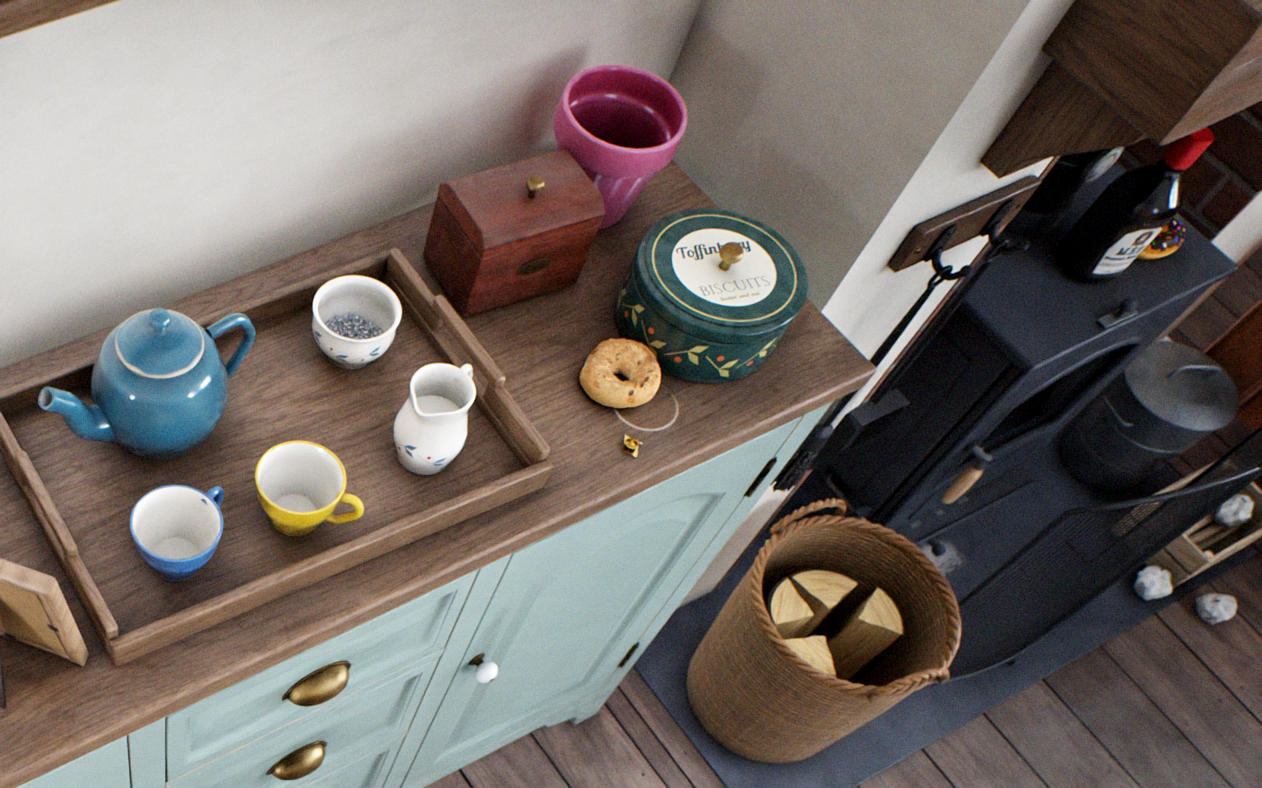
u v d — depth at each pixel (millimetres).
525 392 1264
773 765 2063
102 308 1294
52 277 1221
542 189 1228
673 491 1335
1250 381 2166
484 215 1211
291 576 1123
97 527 1170
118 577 1148
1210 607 2182
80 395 1237
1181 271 1738
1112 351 1928
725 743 2057
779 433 1347
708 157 1436
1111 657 2175
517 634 1503
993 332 1683
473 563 1184
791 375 1283
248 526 1175
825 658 1847
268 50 1113
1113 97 1085
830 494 2098
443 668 1461
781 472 1683
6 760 1077
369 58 1181
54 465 1200
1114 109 1091
